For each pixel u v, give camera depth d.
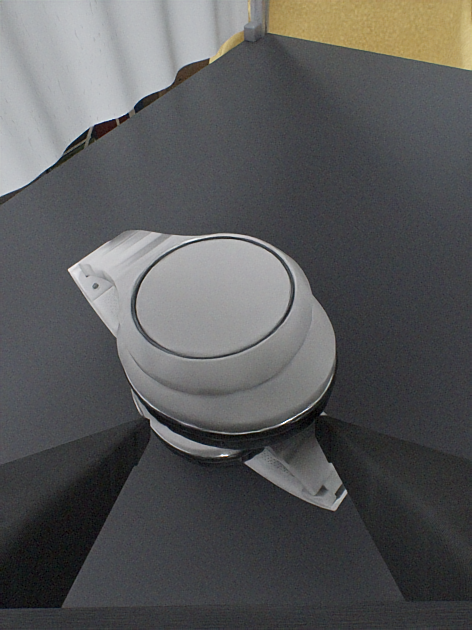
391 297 0.284
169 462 0.225
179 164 0.396
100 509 0.105
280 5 0.984
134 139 0.429
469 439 0.222
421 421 0.230
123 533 0.205
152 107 0.468
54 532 0.078
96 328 0.283
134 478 0.221
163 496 0.214
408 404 0.236
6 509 0.074
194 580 0.191
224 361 0.118
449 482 0.085
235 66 0.520
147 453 0.228
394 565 0.087
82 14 0.378
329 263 0.306
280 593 0.186
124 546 0.201
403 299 0.282
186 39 0.511
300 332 0.127
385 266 0.301
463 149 0.383
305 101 0.455
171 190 0.372
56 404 0.250
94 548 0.202
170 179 0.382
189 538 0.202
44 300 0.301
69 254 0.329
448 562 0.065
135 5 0.419
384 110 0.433
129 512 0.211
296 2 0.983
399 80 0.471
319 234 0.326
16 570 0.065
